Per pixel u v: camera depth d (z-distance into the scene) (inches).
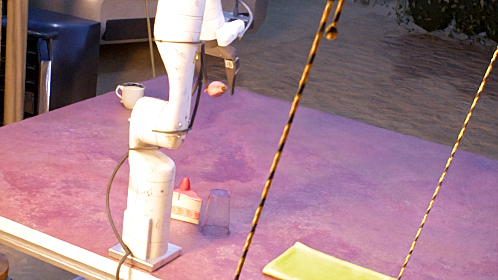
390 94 256.00
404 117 237.31
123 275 76.61
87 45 194.93
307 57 283.40
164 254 77.57
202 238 82.73
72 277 140.70
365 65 282.64
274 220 88.17
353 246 84.86
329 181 99.20
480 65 300.45
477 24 319.64
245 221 87.18
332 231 87.38
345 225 89.01
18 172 91.57
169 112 72.27
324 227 88.02
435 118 239.78
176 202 85.31
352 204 94.05
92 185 90.77
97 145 101.03
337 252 83.30
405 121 234.20
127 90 112.51
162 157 75.68
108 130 105.85
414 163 107.60
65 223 82.24
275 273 77.10
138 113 73.06
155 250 76.57
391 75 275.23
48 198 86.73
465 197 99.48
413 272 81.34
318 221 89.15
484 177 105.96
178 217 85.61
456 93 264.99
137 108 73.24
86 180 91.74
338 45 303.42
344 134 114.43
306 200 93.62
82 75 196.00
